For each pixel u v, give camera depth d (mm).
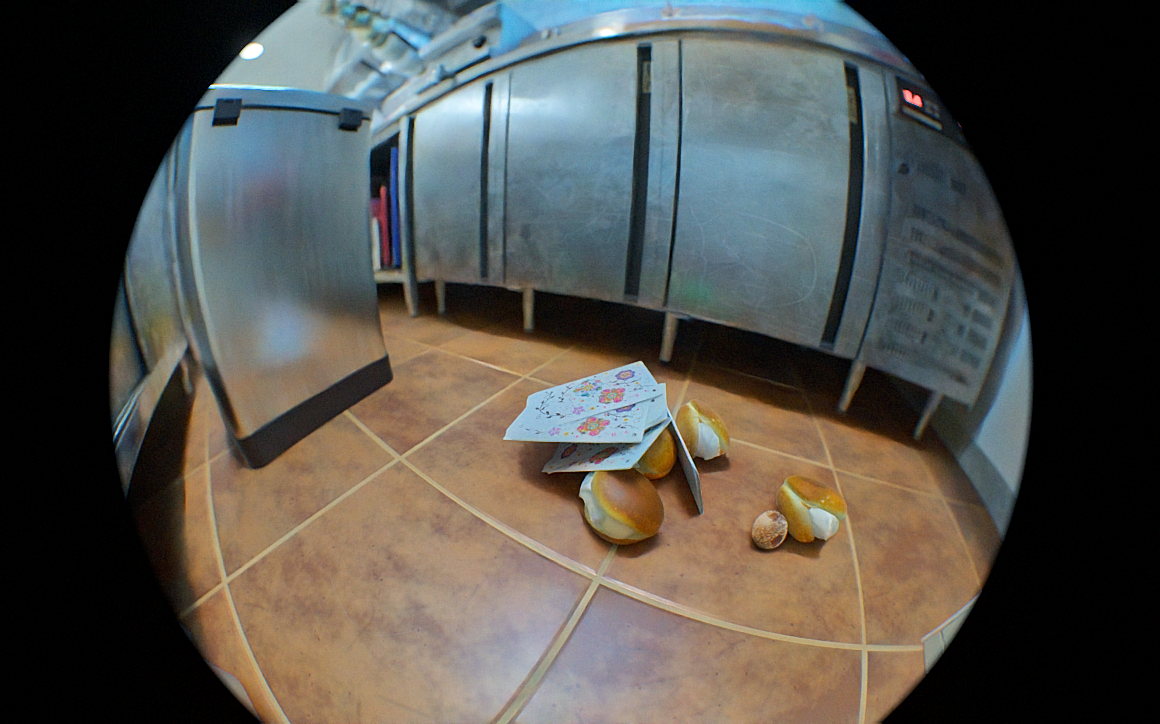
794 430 496
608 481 280
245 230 227
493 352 779
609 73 428
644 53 392
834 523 223
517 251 725
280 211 273
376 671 140
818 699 100
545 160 587
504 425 495
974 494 215
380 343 559
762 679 141
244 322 265
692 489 356
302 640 135
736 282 509
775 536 256
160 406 340
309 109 231
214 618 91
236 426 270
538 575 262
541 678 167
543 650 191
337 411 469
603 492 272
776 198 404
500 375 660
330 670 122
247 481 278
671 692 150
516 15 476
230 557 166
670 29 314
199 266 171
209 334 210
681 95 413
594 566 275
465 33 496
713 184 453
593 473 326
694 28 292
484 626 206
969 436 293
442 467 393
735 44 283
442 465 396
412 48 613
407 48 819
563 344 852
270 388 326
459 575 251
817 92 258
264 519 237
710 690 145
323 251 376
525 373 675
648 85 430
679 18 288
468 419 503
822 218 372
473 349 794
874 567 205
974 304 212
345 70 1177
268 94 149
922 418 415
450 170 720
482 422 498
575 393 398
